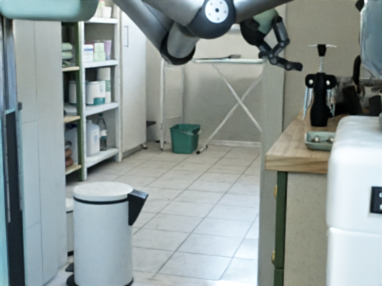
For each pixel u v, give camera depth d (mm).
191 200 4005
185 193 4181
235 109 5930
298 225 1101
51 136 2611
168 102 6106
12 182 1308
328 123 1479
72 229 2972
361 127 817
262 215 2457
